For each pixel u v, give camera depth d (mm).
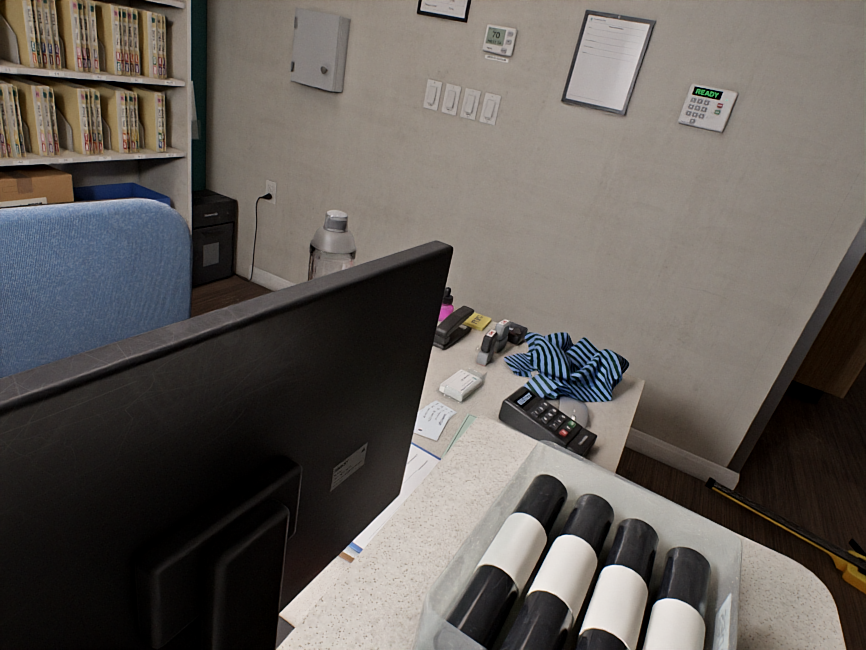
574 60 1958
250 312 319
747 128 1793
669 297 2072
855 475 2488
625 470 2179
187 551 312
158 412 279
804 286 1856
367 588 278
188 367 285
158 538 315
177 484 312
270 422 368
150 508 300
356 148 2509
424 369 571
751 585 332
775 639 300
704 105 1808
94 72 2009
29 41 1796
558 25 1959
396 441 580
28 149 1957
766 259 1884
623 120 1957
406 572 292
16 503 230
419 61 2241
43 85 1898
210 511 337
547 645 239
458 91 2199
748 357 2008
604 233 2110
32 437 225
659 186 1969
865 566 1869
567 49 1970
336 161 2582
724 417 2115
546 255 2246
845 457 2618
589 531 306
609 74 1924
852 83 1637
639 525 318
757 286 1922
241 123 2779
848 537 2076
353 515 555
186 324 293
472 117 2205
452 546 314
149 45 2161
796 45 1670
